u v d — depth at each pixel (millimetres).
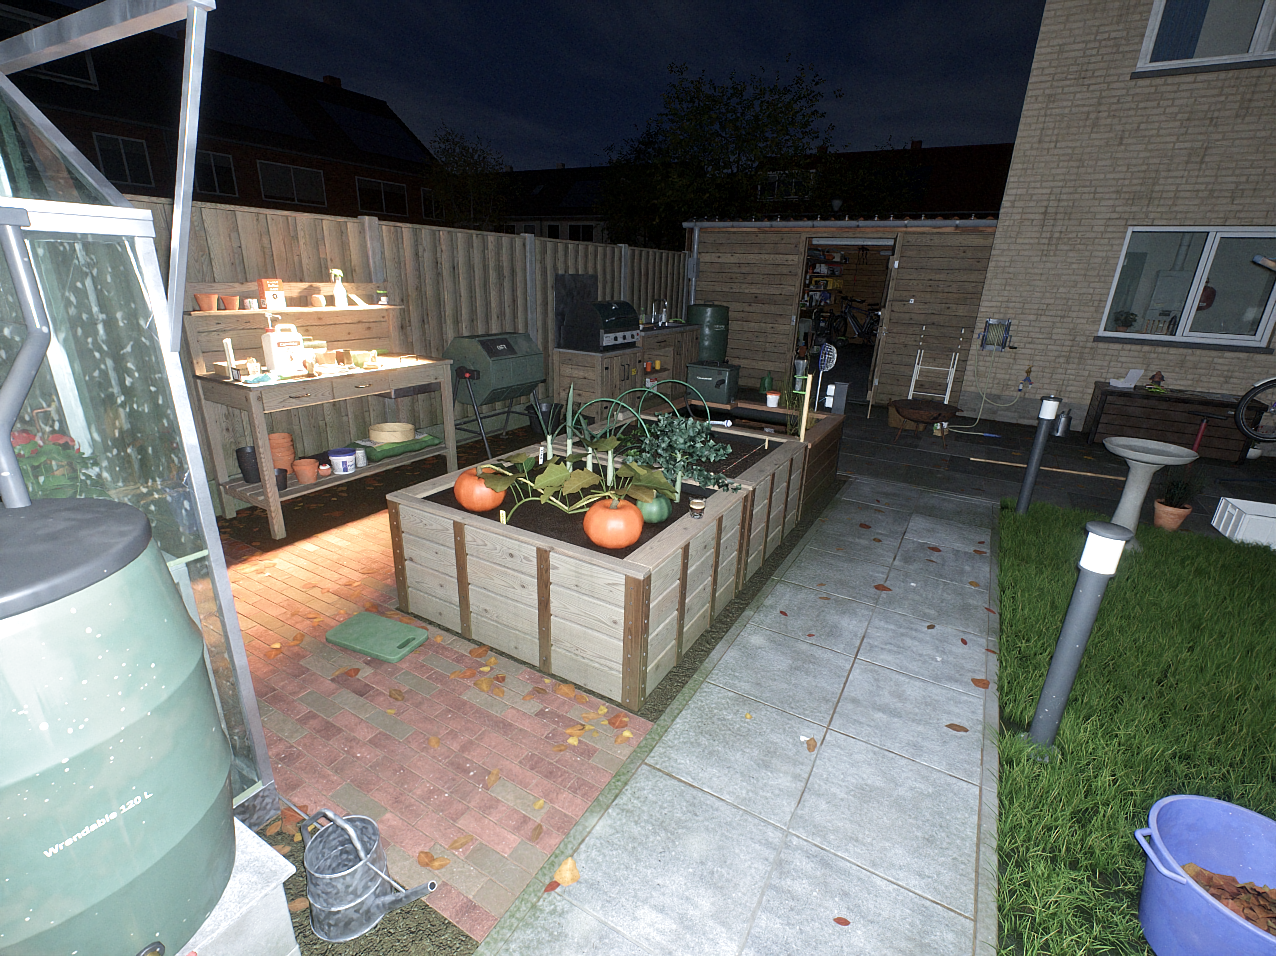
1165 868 1362
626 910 1527
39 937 832
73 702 807
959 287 7025
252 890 1141
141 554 923
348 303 4217
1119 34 5789
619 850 1684
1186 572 3342
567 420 3071
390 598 2896
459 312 5147
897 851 1713
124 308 3140
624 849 1688
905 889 1608
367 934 1450
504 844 1688
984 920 1536
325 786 1850
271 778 1712
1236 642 2675
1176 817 1566
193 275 3378
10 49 1319
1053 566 3398
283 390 3304
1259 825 1513
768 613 2897
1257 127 5508
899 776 1972
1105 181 6132
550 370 6337
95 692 829
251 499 3495
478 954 1415
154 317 1260
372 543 3455
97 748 831
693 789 1893
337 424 4328
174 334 1277
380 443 4156
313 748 1993
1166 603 3011
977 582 3278
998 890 1614
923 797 1895
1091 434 6247
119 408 3185
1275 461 5912
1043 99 6197
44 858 813
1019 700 2335
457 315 5094
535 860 1646
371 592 2942
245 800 1656
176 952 1016
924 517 4154
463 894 1552
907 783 1946
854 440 6073
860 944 1470
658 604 2204
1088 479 5127
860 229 7376
